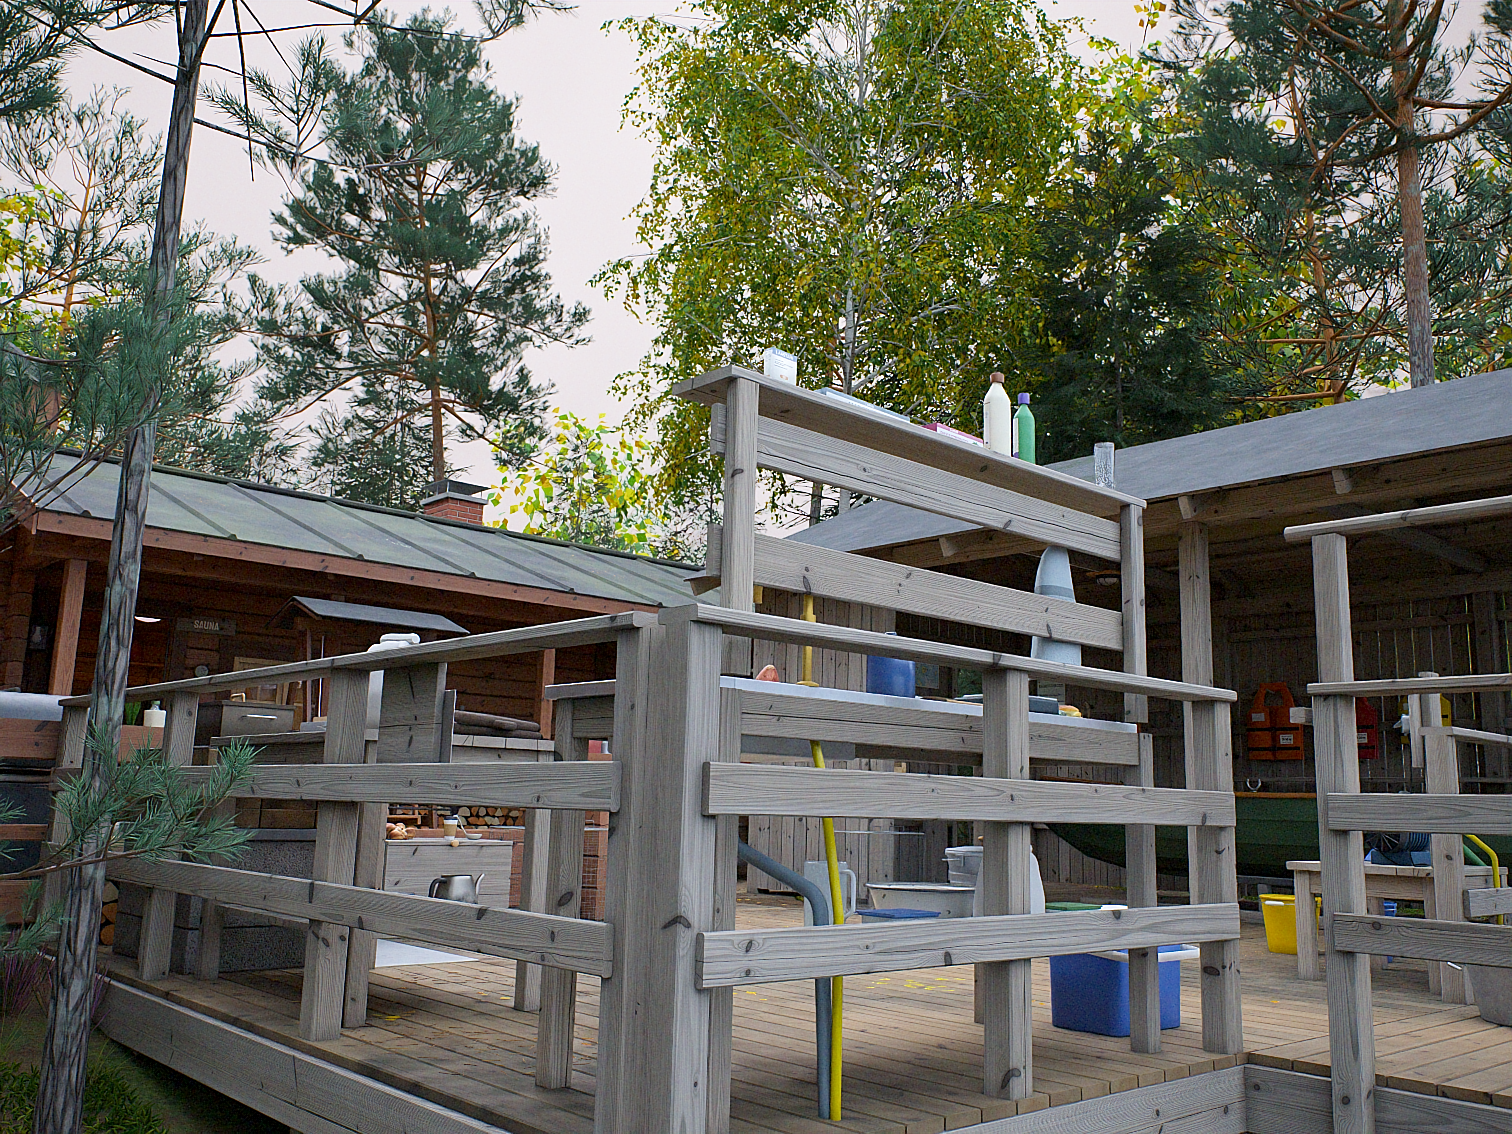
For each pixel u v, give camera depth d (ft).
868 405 10.080
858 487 9.718
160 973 13.922
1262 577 33.709
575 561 41.239
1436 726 16.379
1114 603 37.358
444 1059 10.093
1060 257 54.957
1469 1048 11.961
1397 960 19.571
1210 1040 11.426
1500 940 9.781
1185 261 51.504
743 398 8.836
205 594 33.838
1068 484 11.426
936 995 14.417
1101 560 30.907
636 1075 7.675
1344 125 52.368
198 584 33.750
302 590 30.503
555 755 9.705
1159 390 49.882
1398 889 16.219
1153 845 11.634
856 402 9.977
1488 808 9.974
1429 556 30.622
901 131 61.261
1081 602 37.952
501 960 16.407
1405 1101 10.353
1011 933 9.321
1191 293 54.063
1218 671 34.208
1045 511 11.336
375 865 11.665
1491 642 29.371
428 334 84.618
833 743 9.634
